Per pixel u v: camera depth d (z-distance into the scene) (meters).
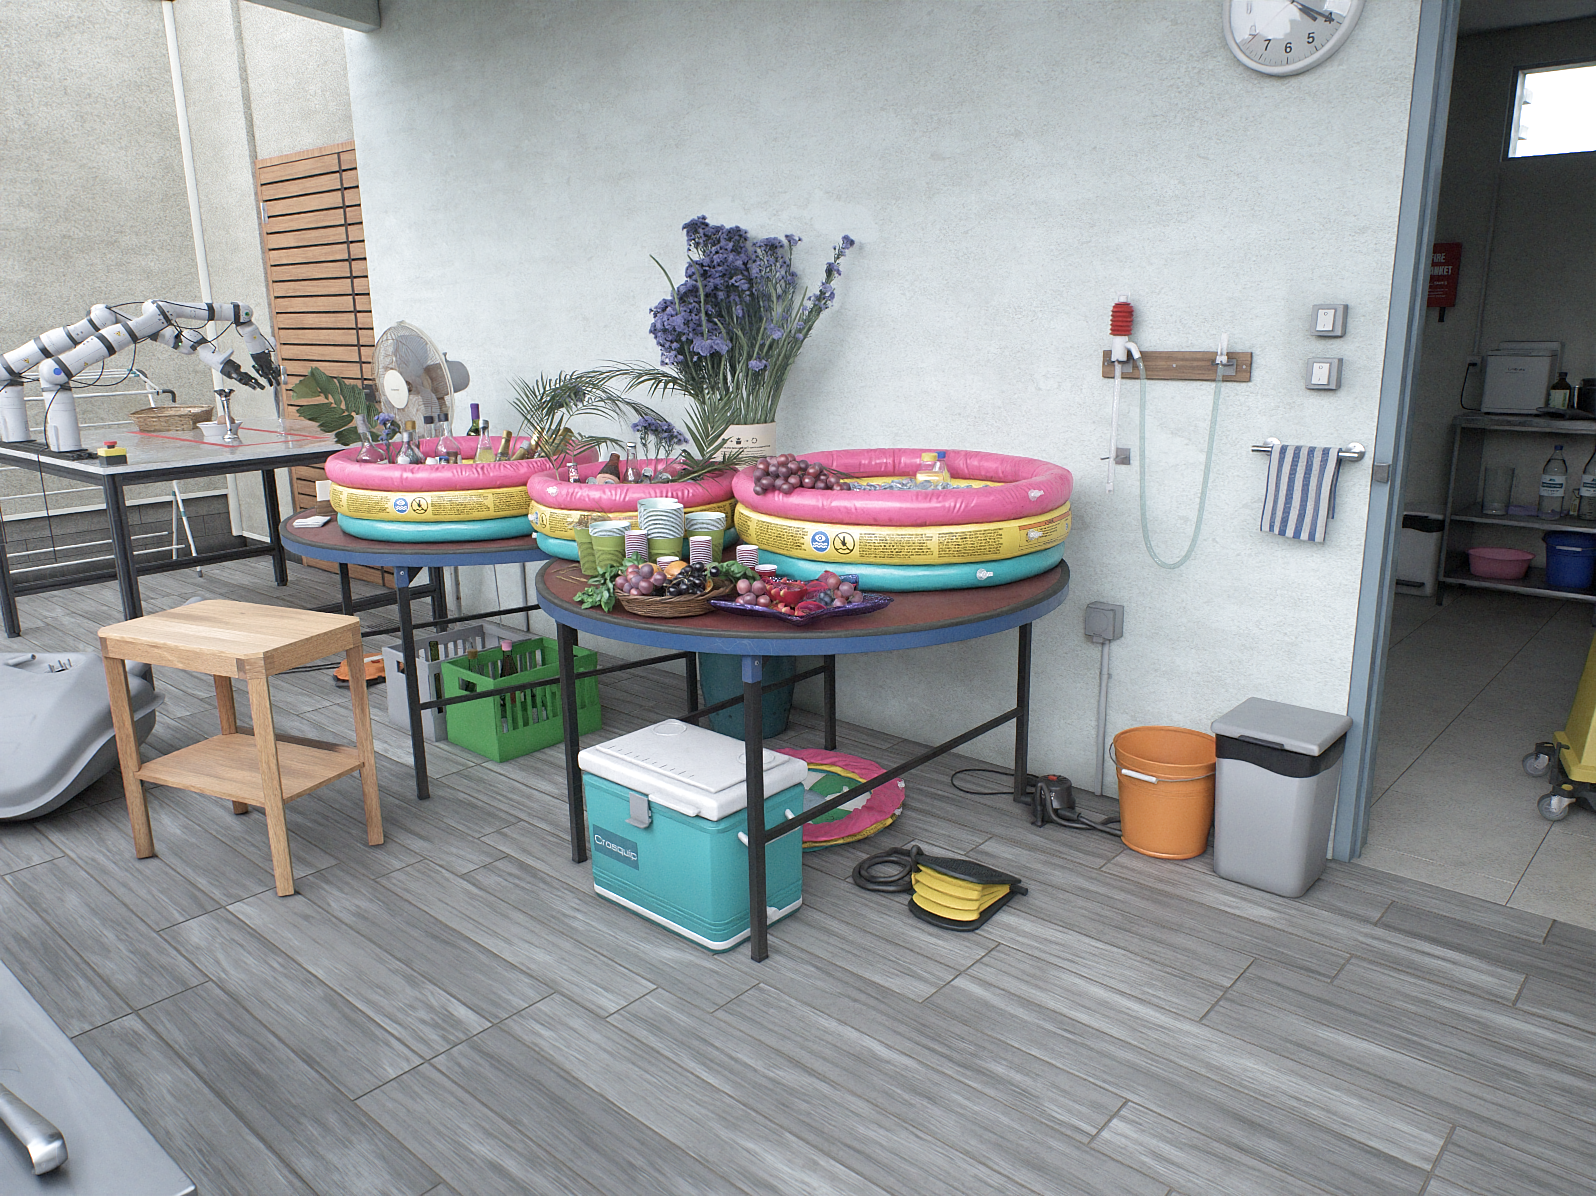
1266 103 2.676
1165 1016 2.286
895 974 2.443
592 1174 1.892
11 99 5.742
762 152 3.699
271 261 6.066
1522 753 3.572
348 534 3.397
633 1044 2.225
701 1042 2.228
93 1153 0.812
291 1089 2.111
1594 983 2.374
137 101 6.154
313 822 3.217
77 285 6.074
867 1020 2.288
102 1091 0.877
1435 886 2.773
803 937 2.592
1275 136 2.677
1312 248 2.670
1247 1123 1.986
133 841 3.117
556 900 2.771
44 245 5.938
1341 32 2.506
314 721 4.014
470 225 4.810
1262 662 2.935
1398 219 2.546
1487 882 2.789
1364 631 2.762
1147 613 3.119
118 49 6.053
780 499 2.643
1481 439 5.408
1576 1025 2.238
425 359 4.316
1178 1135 1.960
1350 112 2.565
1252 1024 2.257
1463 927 2.592
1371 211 2.575
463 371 4.495
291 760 3.016
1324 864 2.833
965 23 3.142
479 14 4.507
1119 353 2.963
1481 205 5.282
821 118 3.520
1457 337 5.446
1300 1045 2.191
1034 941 2.562
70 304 6.063
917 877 2.686
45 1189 0.779
